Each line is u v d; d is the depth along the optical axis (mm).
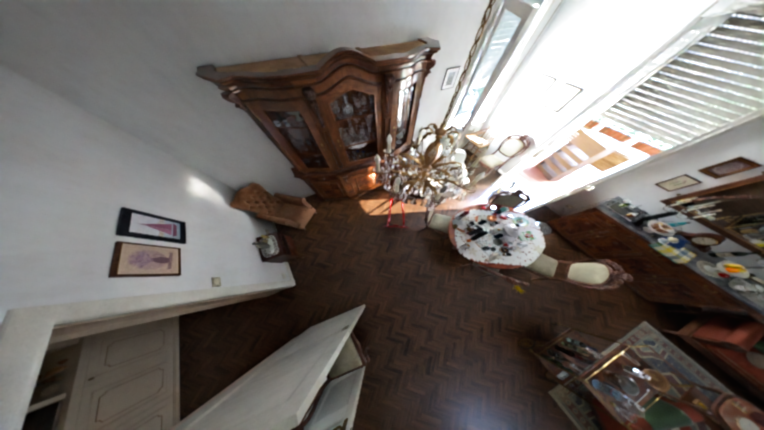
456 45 1950
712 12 1406
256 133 1979
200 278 1378
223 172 2274
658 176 2074
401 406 1949
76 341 1620
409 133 2645
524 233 2275
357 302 2503
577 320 2394
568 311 2452
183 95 1455
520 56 2427
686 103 1766
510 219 2399
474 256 2118
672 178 1988
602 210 2338
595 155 2923
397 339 2274
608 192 2532
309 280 2661
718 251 1998
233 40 1289
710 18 1278
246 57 1396
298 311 2440
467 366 2133
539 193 3587
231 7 1156
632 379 1531
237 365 2130
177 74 1335
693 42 1499
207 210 1868
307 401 655
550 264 2325
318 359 1013
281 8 1240
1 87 976
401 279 2674
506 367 2129
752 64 1444
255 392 898
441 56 1997
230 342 2251
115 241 1041
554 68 2324
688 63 1655
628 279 1720
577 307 2479
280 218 2532
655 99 1899
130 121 1475
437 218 2701
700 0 1419
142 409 1717
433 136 3344
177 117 1572
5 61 1024
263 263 2225
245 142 2024
